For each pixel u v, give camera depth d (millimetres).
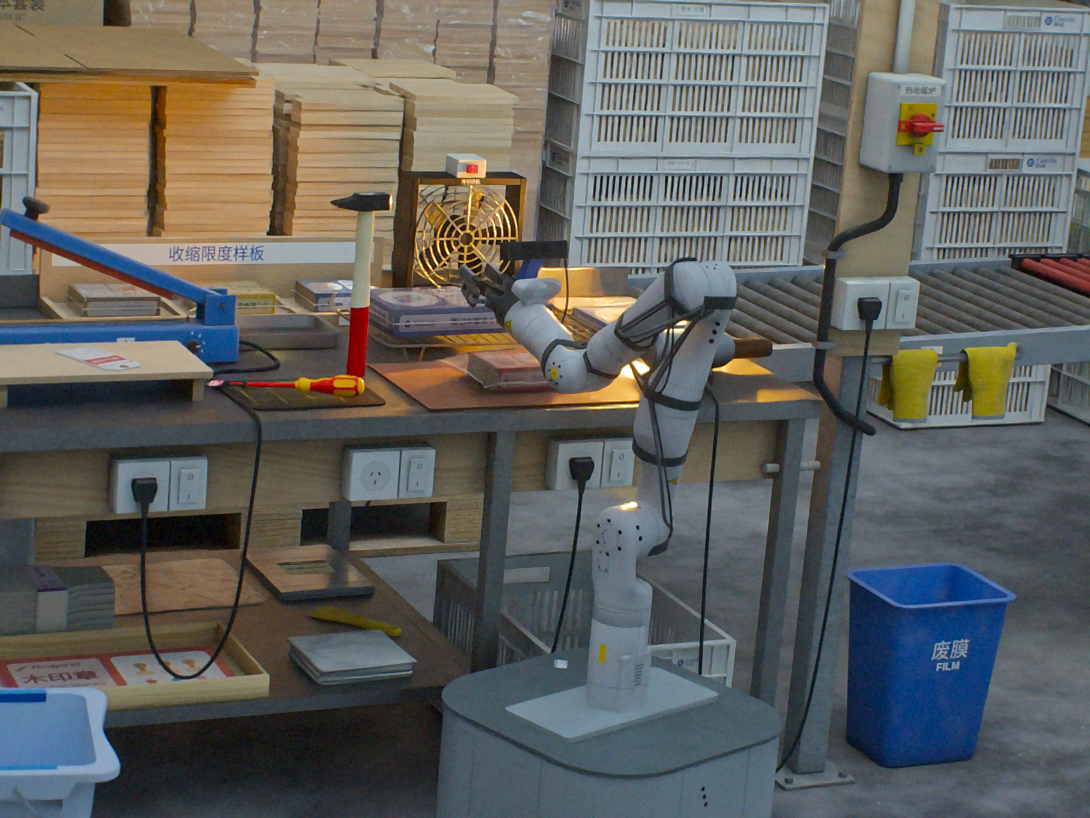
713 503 6455
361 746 4779
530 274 4317
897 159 4428
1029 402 7450
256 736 4784
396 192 5649
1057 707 5272
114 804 4445
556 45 6638
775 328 5149
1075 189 7524
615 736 4114
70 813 3766
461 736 4160
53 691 4013
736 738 4148
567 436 4466
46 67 5145
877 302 4508
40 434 4023
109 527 5884
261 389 4345
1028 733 5119
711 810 4102
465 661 4579
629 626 4156
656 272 6732
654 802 4004
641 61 6544
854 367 4618
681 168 6669
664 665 4441
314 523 6036
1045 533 6441
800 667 4773
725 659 4645
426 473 4327
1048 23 7142
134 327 4425
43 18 5941
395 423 4271
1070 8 7162
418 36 6311
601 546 4145
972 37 7052
